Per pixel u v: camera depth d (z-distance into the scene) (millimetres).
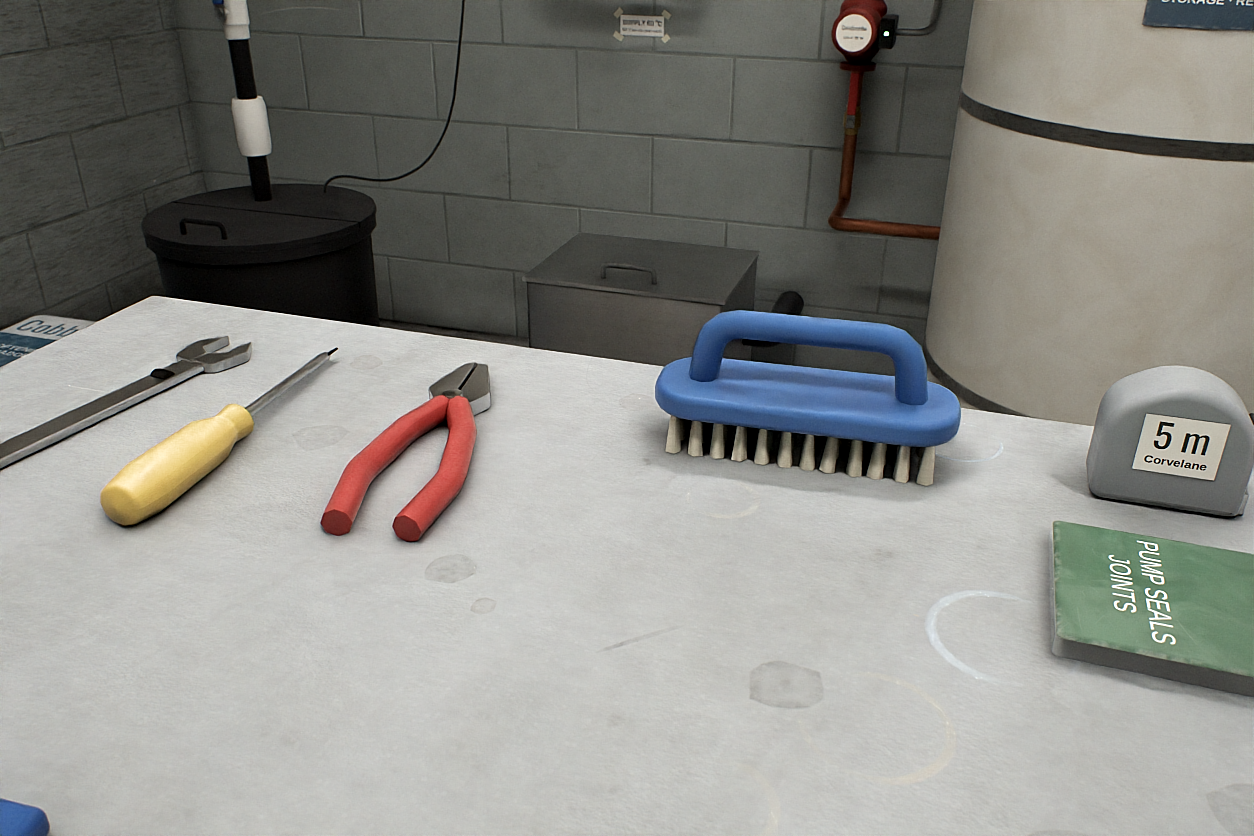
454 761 358
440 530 487
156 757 359
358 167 2893
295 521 494
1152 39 1492
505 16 2572
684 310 2236
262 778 351
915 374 520
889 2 2283
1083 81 1574
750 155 2528
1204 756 362
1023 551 474
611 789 348
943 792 347
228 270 2092
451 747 364
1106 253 1637
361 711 380
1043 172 1666
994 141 1746
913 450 559
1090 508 507
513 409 601
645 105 2557
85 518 495
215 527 489
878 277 2558
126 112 2761
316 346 683
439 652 410
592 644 414
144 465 492
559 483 526
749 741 367
